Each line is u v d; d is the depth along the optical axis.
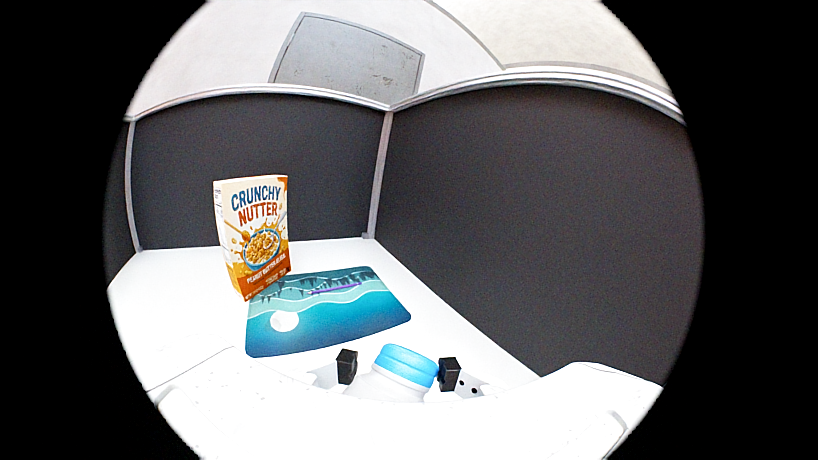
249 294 0.317
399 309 0.444
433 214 0.532
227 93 0.265
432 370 0.073
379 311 0.423
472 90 0.357
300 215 0.663
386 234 0.781
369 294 0.481
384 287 0.526
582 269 0.200
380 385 0.064
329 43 0.492
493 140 0.342
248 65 0.321
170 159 0.187
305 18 0.317
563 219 0.235
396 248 0.717
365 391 0.059
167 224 0.244
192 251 0.349
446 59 0.881
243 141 0.409
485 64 1.085
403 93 0.863
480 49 0.975
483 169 0.378
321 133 0.585
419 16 0.590
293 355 0.240
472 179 0.407
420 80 0.875
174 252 0.275
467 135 0.401
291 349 0.249
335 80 0.631
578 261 0.208
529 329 0.282
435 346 0.341
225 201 0.225
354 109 0.614
